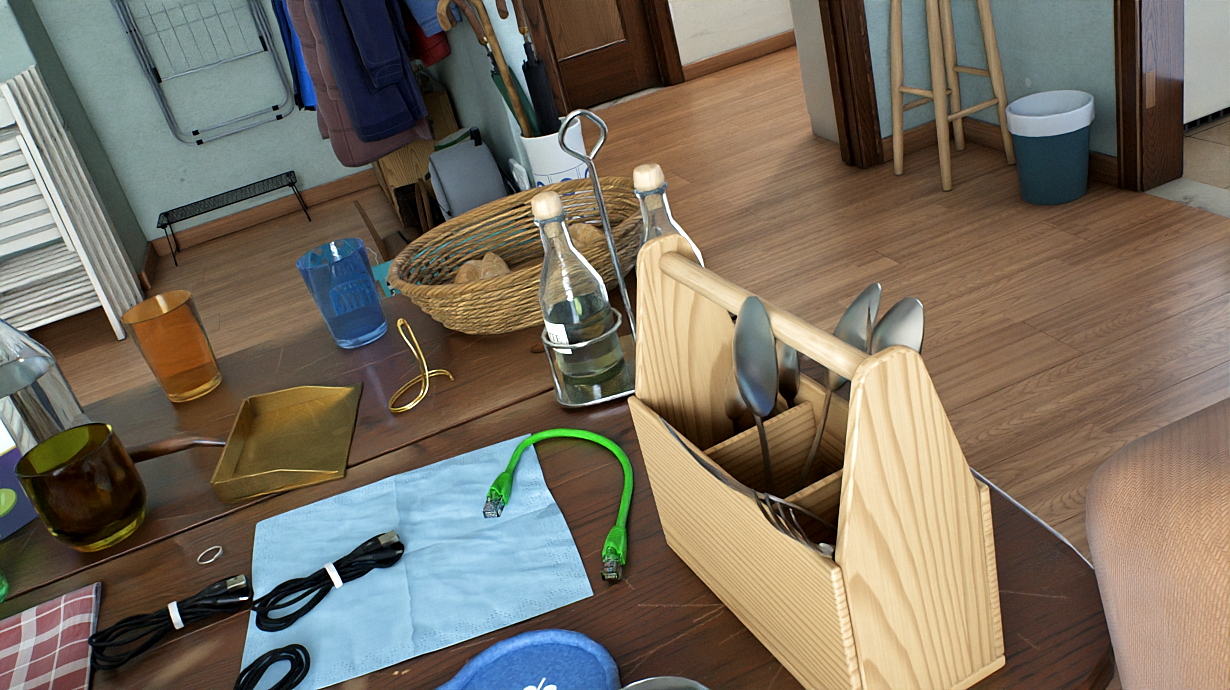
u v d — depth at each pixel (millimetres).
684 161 3824
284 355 1124
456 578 705
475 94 3269
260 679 661
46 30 3961
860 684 490
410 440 891
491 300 989
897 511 462
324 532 795
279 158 4406
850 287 2617
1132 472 405
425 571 720
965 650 515
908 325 530
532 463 810
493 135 3228
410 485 824
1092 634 538
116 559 835
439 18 2566
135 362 3359
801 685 555
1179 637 390
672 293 616
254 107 4301
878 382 431
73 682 701
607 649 601
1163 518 384
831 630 484
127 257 3878
